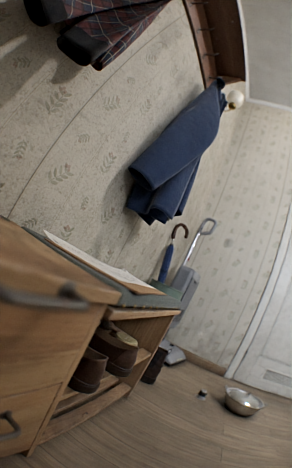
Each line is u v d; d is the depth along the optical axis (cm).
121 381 68.7
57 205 53.7
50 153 46.2
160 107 78.0
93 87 48.5
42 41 30.8
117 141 65.0
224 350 139.5
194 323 155.0
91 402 47.4
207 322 152.2
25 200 44.7
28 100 35.8
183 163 75.1
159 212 81.8
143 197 79.8
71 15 25.2
